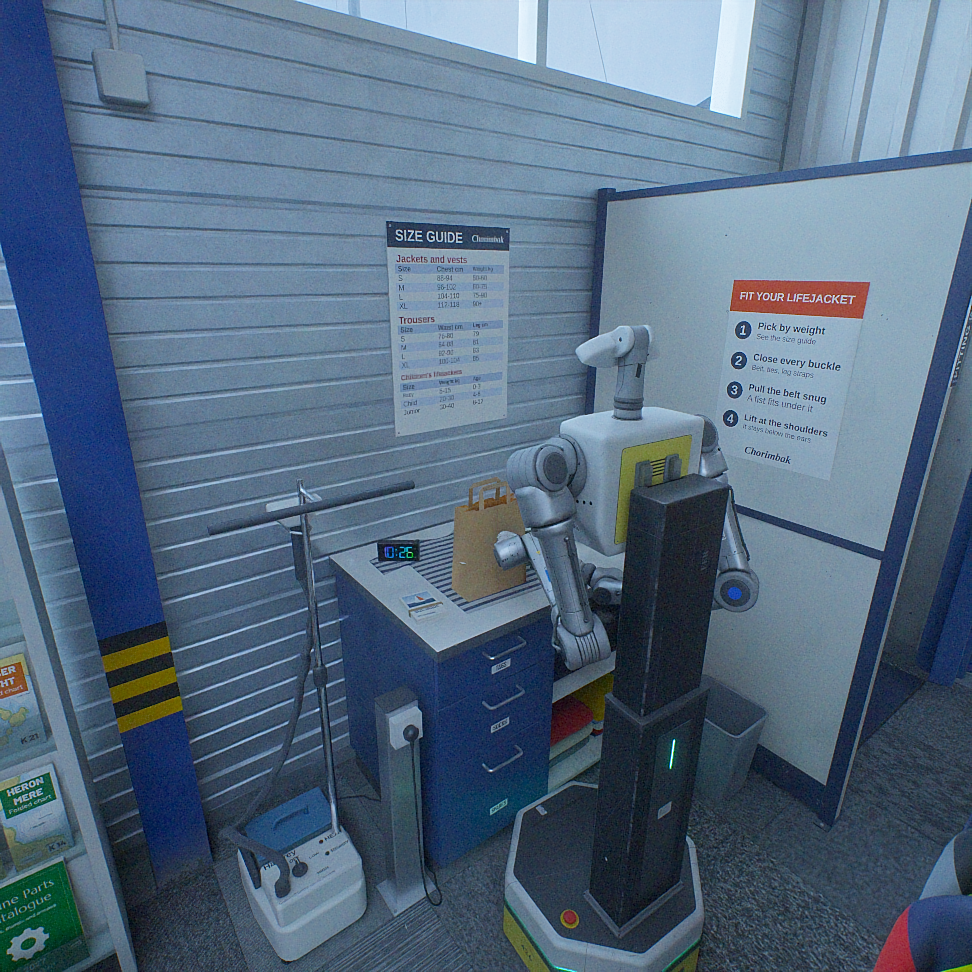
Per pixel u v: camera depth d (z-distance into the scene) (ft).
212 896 6.142
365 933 5.807
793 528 6.591
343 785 7.473
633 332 4.096
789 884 6.294
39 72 3.990
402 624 5.603
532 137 7.006
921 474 5.514
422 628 5.478
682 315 7.184
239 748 6.856
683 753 4.724
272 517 4.256
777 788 7.464
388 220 6.235
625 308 7.833
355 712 7.298
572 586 4.092
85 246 4.382
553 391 8.300
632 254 7.582
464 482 7.787
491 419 7.743
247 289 5.601
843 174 5.544
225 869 6.419
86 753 5.857
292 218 5.670
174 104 4.895
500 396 7.730
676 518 3.902
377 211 6.187
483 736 5.922
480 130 6.597
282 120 5.397
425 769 5.930
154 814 5.894
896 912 6.025
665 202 7.070
